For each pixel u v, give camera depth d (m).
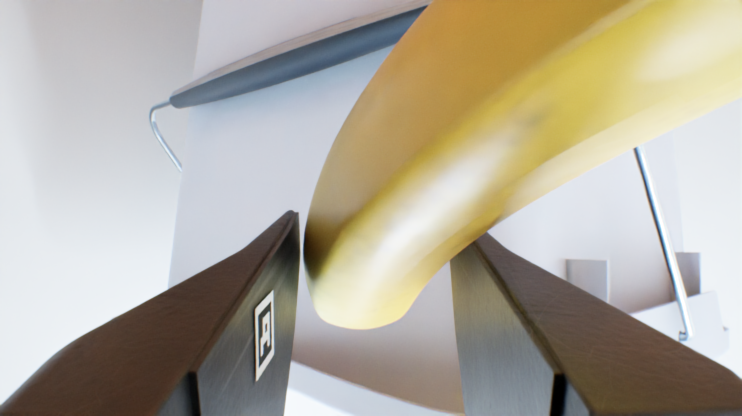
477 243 0.110
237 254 0.104
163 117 0.525
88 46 0.484
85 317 0.474
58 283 0.461
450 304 0.221
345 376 0.256
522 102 0.068
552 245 0.230
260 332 0.096
